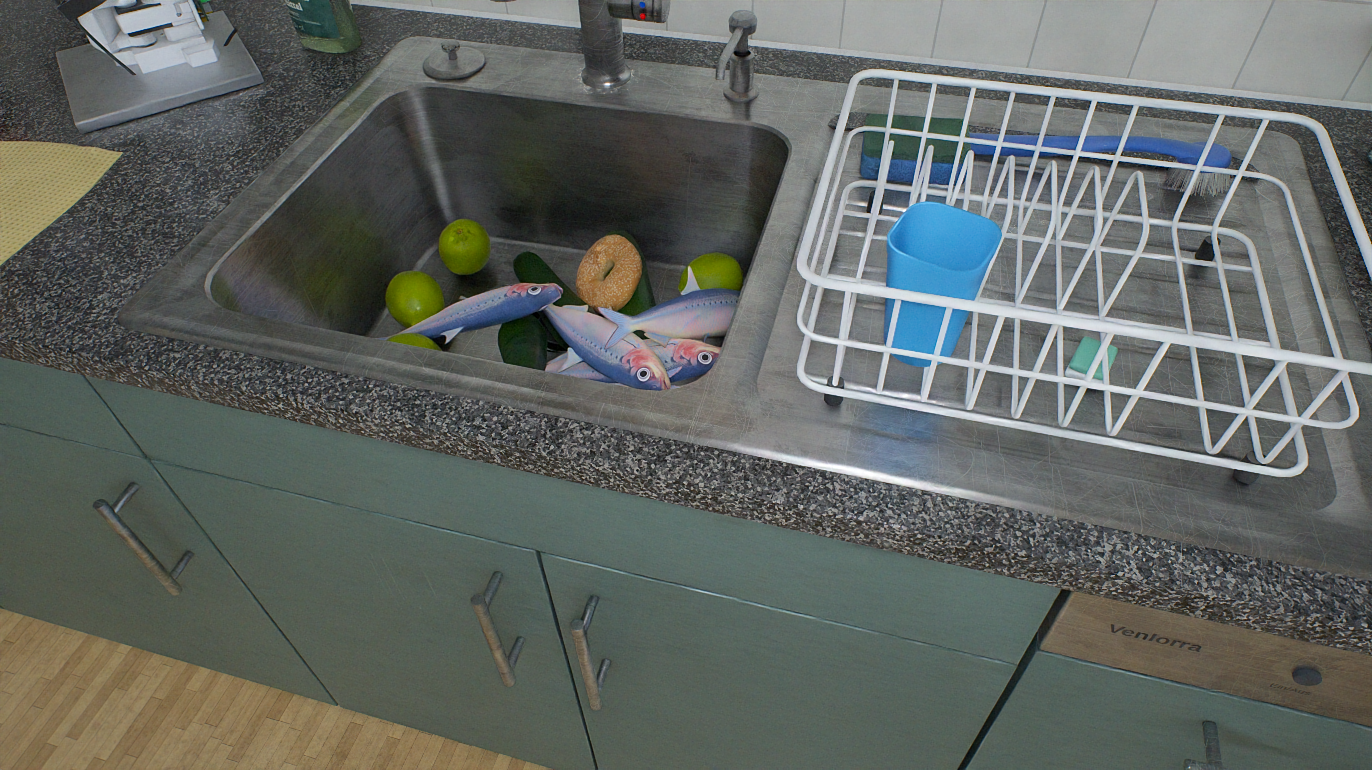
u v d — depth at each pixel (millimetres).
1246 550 531
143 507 922
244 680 1452
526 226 1047
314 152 861
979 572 597
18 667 1478
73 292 730
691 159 923
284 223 816
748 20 849
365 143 915
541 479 665
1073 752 747
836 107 892
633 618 793
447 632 940
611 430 612
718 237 981
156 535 970
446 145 997
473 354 936
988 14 902
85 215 804
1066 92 669
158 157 867
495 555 778
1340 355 541
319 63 991
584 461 596
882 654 715
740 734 921
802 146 844
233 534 907
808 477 580
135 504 922
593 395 632
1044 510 554
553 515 699
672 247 1009
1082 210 731
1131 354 653
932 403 626
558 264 1035
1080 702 684
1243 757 676
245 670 1257
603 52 905
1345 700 587
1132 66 900
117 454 844
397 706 1181
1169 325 673
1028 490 564
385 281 983
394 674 1089
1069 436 571
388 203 968
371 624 986
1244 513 549
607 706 968
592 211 1005
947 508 560
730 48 817
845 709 808
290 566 928
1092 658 635
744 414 615
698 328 867
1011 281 713
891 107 715
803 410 625
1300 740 637
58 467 907
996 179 810
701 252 1002
